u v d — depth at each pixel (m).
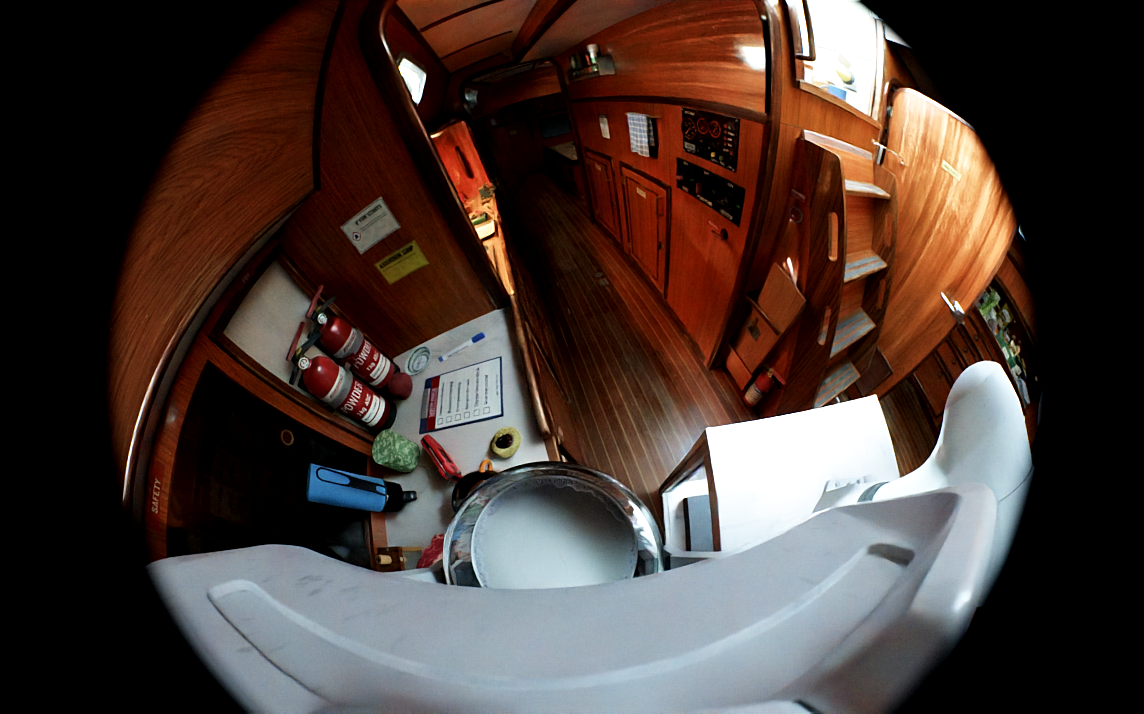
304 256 0.367
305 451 0.436
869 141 0.303
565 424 0.831
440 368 0.645
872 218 0.512
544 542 0.092
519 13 0.384
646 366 1.551
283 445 0.387
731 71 0.324
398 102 0.227
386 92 0.200
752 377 1.148
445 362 0.651
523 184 3.762
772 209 0.621
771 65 0.210
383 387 0.597
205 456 0.134
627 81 0.745
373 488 0.375
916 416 0.827
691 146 0.714
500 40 0.670
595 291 1.961
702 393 1.390
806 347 0.775
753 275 0.877
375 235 0.425
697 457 0.492
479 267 0.584
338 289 0.476
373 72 0.153
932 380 0.676
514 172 3.836
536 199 3.216
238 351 0.201
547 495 0.099
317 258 0.390
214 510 0.111
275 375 0.306
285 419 0.332
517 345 0.625
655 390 1.462
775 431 0.395
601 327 1.768
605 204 1.949
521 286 0.989
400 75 0.186
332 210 0.332
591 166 1.796
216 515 0.111
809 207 0.507
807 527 0.052
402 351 0.714
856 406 0.359
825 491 0.305
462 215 0.467
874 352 0.783
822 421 0.373
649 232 1.456
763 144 0.437
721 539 0.333
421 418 0.567
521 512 0.096
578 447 0.967
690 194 0.907
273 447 0.378
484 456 0.498
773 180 0.526
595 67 0.775
